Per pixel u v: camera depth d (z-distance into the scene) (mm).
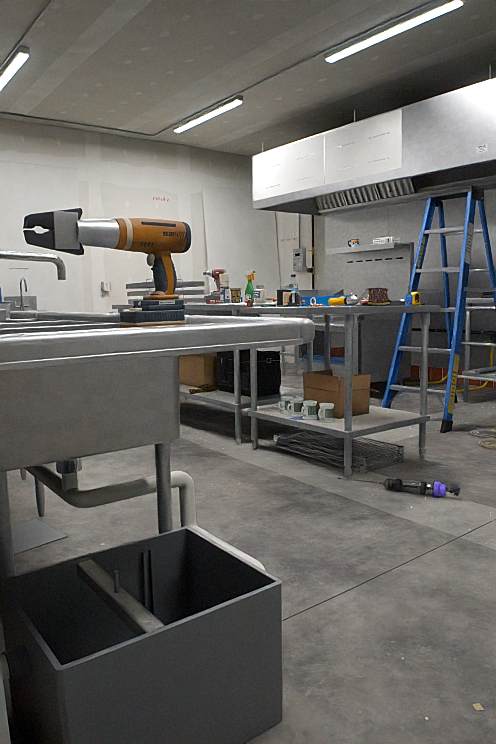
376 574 1957
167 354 949
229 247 7682
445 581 1892
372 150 5193
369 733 1226
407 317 4400
